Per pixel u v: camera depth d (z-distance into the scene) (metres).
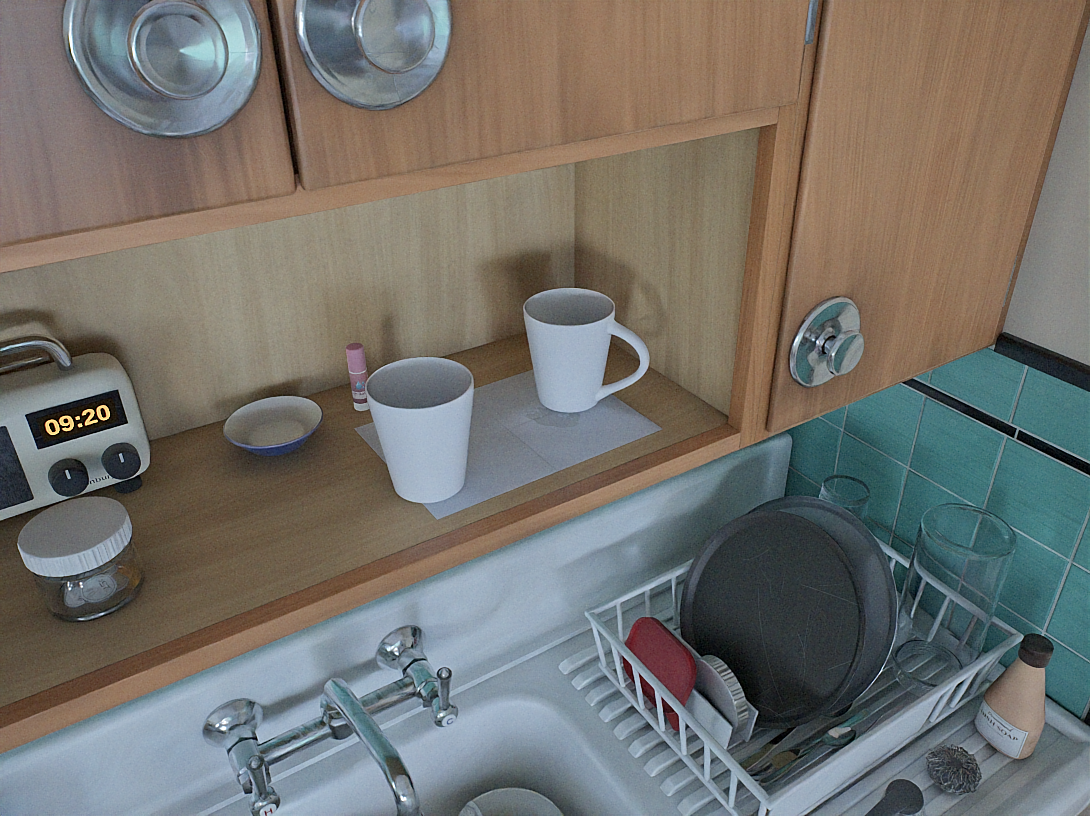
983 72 0.765
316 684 1.023
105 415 0.702
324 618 0.644
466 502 0.732
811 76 0.672
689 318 0.851
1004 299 0.957
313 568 0.665
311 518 0.717
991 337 0.973
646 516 1.220
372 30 0.443
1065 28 0.802
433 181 0.540
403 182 0.530
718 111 0.624
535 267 0.974
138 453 0.725
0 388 0.675
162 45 0.397
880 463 1.202
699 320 0.839
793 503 1.086
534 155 0.571
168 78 0.404
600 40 0.548
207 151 0.453
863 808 0.967
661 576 1.128
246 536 0.699
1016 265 0.956
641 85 0.579
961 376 1.054
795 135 0.690
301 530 0.704
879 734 0.920
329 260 0.840
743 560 1.088
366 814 1.051
